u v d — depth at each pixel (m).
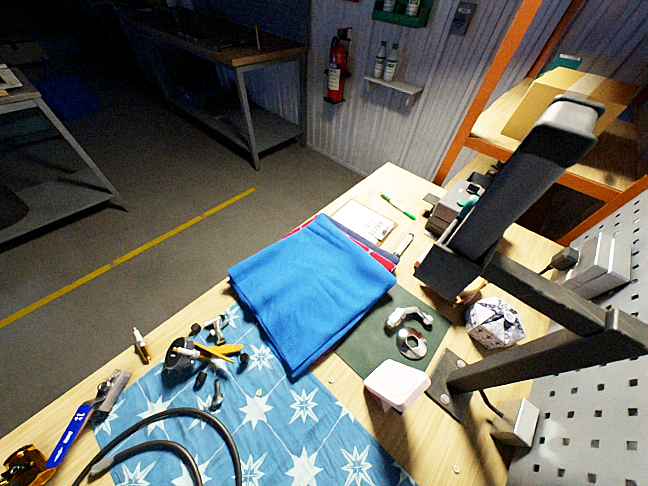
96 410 0.372
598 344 0.201
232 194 2.070
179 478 0.329
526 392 0.420
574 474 0.261
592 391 0.306
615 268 0.379
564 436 0.300
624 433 0.246
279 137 2.348
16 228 1.485
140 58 3.056
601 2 0.963
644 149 0.727
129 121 2.796
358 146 2.196
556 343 0.233
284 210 1.977
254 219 1.893
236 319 0.474
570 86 0.588
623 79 1.032
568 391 0.338
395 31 1.494
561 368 0.239
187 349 0.397
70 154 2.315
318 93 2.162
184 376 0.407
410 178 0.817
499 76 0.580
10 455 0.316
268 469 0.340
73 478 0.324
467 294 0.469
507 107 0.855
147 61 2.962
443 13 1.299
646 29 0.922
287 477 0.336
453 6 1.244
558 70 0.681
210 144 2.570
